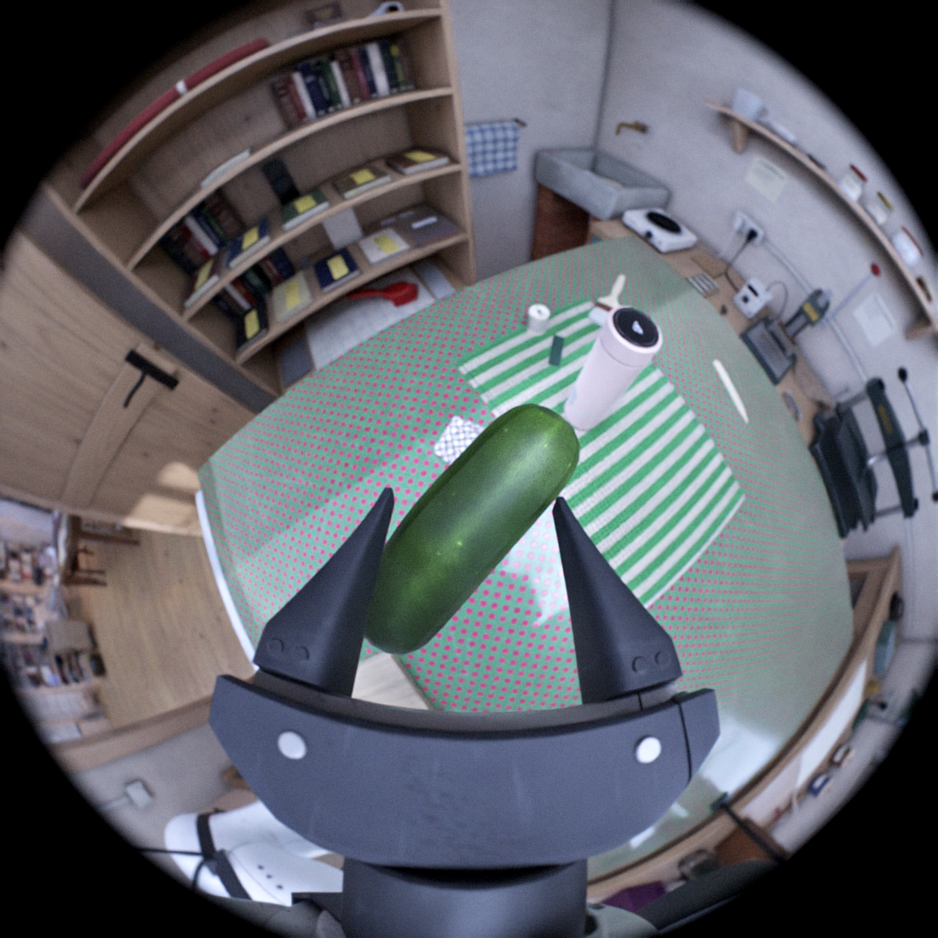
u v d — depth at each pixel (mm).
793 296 499
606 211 785
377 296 1151
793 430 409
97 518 545
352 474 460
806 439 505
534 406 107
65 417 246
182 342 797
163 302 411
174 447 694
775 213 354
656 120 441
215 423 771
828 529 332
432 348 511
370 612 114
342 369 517
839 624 244
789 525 360
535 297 529
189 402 627
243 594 416
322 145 493
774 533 363
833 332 390
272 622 57
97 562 1358
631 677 50
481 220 1130
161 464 690
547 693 346
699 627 344
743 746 223
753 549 363
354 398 497
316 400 504
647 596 371
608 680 54
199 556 1308
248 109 221
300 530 442
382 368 508
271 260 716
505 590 397
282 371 1081
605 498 417
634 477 421
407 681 352
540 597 390
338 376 513
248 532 447
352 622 70
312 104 292
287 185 532
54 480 262
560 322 505
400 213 908
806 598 304
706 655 325
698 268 695
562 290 531
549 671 357
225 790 314
